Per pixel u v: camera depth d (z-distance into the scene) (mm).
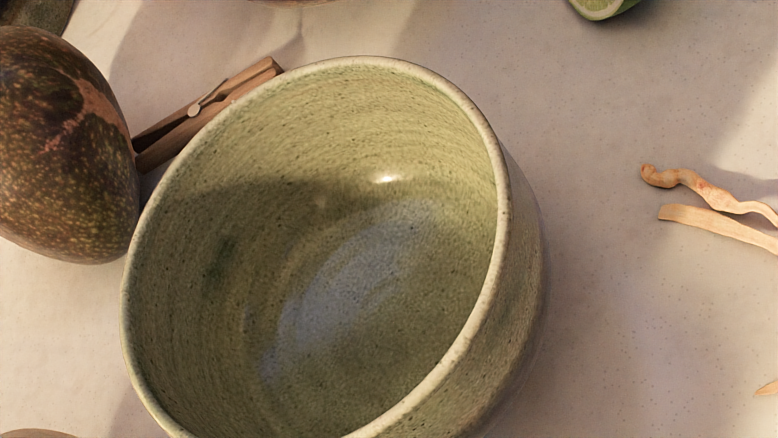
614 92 346
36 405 398
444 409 255
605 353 307
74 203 377
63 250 387
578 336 313
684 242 311
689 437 286
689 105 331
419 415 250
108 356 393
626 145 335
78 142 376
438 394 249
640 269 314
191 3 463
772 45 327
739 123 321
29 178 369
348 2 420
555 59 362
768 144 313
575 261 325
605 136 340
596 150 339
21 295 429
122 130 396
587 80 352
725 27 338
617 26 357
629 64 348
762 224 303
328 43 415
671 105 334
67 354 402
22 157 367
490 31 381
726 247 305
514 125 357
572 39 363
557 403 307
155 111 442
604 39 357
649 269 313
